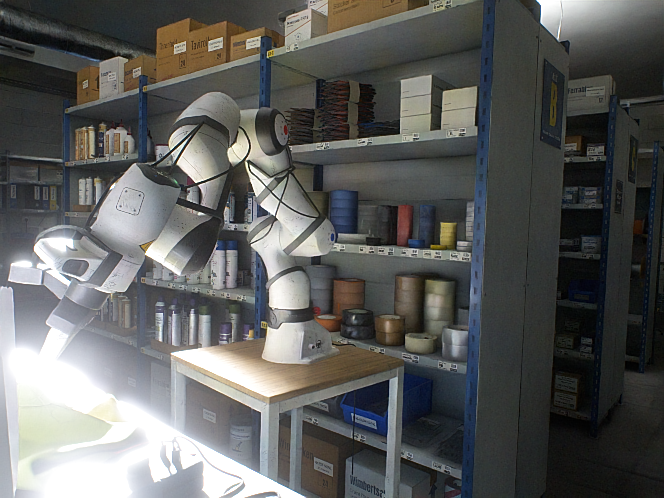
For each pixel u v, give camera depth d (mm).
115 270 687
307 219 1267
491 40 1498
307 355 1332
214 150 917
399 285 1906
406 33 1802
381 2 1790
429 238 1757
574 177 3384
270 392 1079
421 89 1690
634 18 4819
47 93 6609
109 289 706
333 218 2115
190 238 782
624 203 3212
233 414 2519
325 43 1927
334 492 1987
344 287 2116
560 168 2088
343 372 1240
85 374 3382
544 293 2020
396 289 1924
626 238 3339
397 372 1356
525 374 1896
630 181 3309
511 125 1638
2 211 6034
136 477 605
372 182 2263
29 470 624
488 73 1506
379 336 1824
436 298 1798
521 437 1904
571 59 6029
